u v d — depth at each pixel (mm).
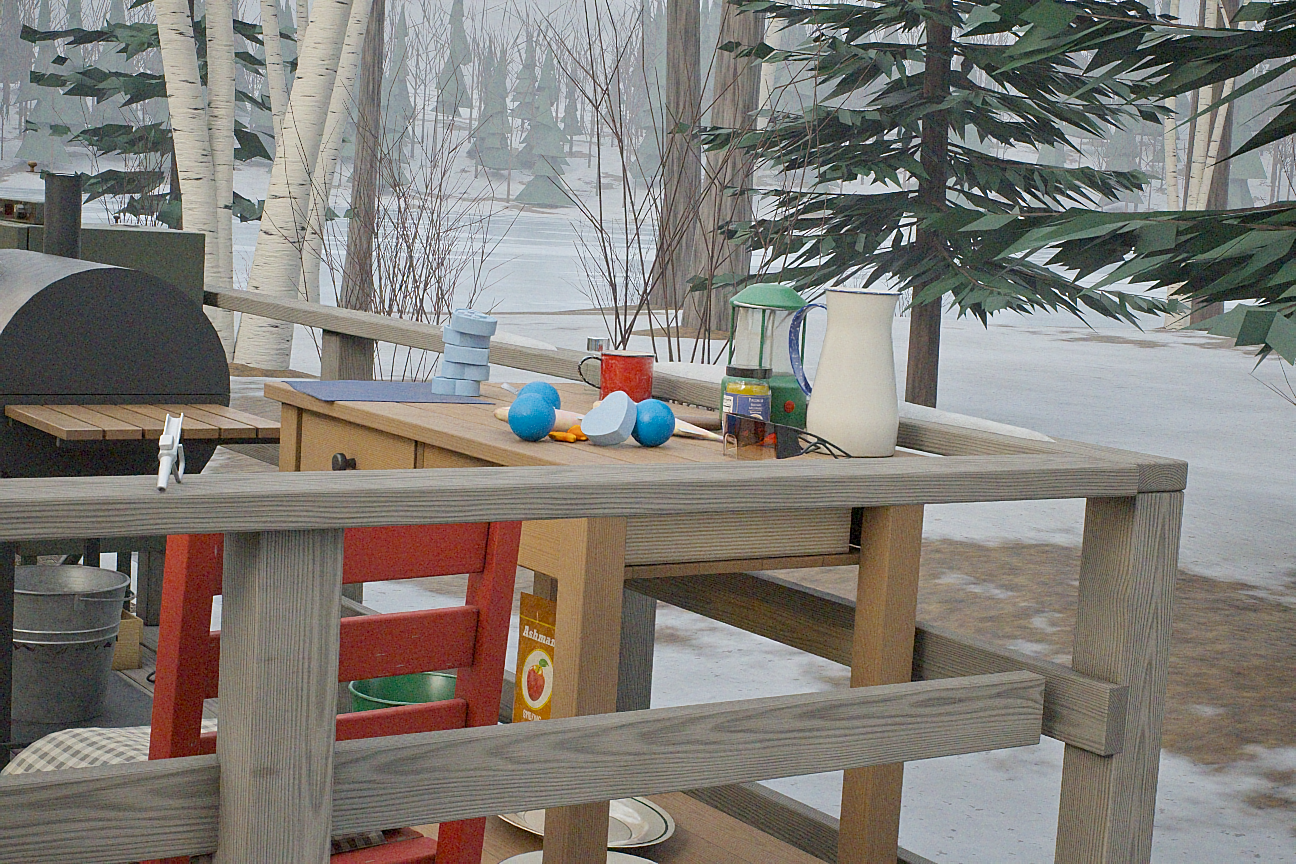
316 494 1895
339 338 4441
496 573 2291
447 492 1971
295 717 1942
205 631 2066
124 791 1933
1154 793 2625
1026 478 2391
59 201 4061
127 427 3355
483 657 2307
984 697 2535
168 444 1836
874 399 2729
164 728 2079
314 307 4573
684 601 3320
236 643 1947
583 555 2495
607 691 2537
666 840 3027
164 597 2070
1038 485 2403
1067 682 2610
